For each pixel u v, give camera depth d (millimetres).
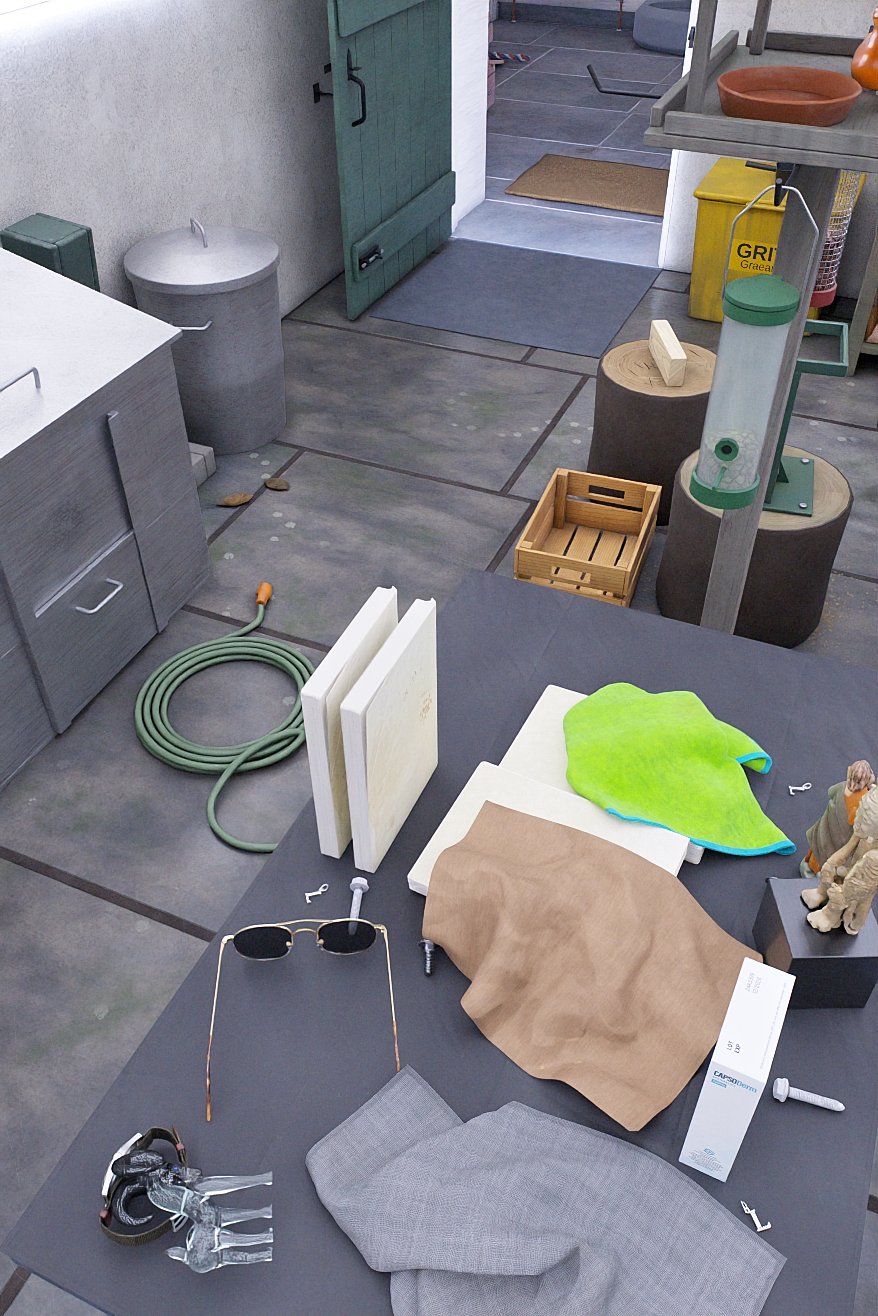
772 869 981
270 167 3368
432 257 4069
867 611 2457
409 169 3713
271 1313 713
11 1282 1422
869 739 1104
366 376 3345
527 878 889
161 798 2051
